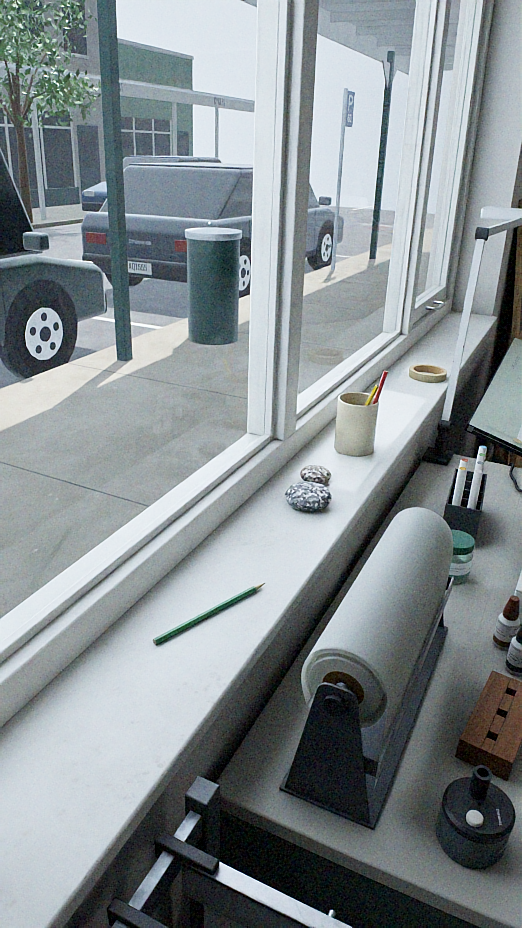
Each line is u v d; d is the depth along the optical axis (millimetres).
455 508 1096
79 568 741
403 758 720
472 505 1097
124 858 564
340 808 652
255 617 747
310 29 837
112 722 603
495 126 1976
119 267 4676
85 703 623
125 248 4671
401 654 635
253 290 998
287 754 722
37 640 631
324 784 648
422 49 1450
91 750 574
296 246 952
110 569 733
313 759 641
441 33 1420
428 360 1694
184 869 527
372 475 1083
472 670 848
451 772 704
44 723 599
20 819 509
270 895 502
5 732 587
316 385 1339
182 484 933
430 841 630
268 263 970
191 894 539
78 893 463
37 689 627
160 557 791
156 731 596
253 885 509
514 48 1871
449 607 967
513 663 834
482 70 1891
